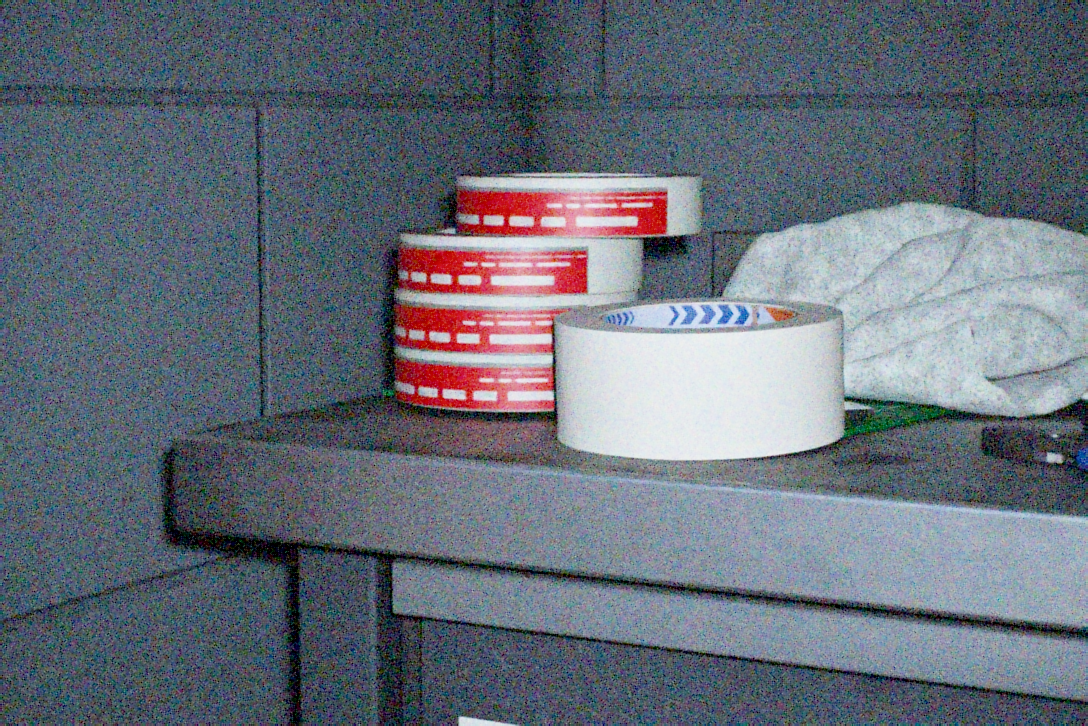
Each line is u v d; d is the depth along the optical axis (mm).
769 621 787
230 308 1166
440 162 1345
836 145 1340
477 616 848
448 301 930
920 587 738
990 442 833
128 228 1089
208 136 1142
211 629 1167
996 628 748
